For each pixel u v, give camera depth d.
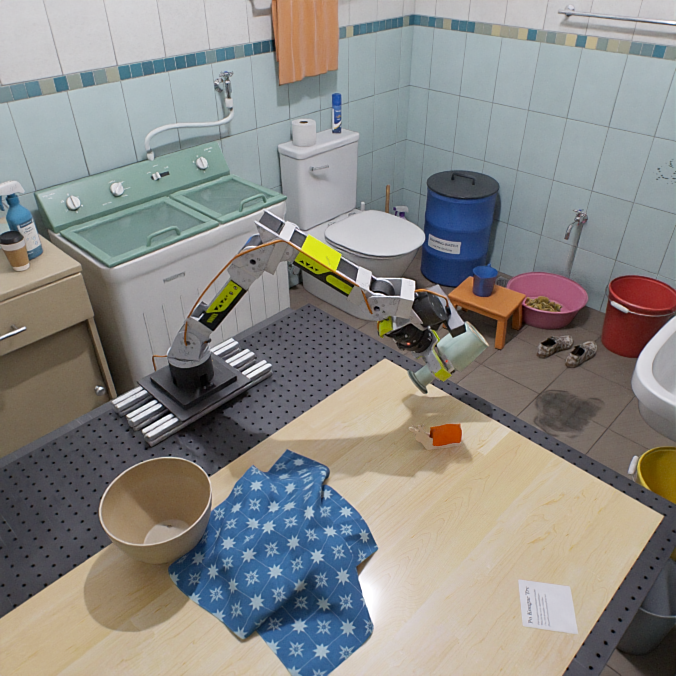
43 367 1.865
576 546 1.029
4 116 1.923
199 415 1.288
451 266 3.202
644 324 2.627
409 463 1.185
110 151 2.227
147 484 1.054
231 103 2.436
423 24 3.089
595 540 1.039
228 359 1.414
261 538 0.963
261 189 2.330
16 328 1.670
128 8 2.061
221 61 2.408
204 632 0.910
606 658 0.876
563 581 0.976
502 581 0.977
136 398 1.305
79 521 1.078
